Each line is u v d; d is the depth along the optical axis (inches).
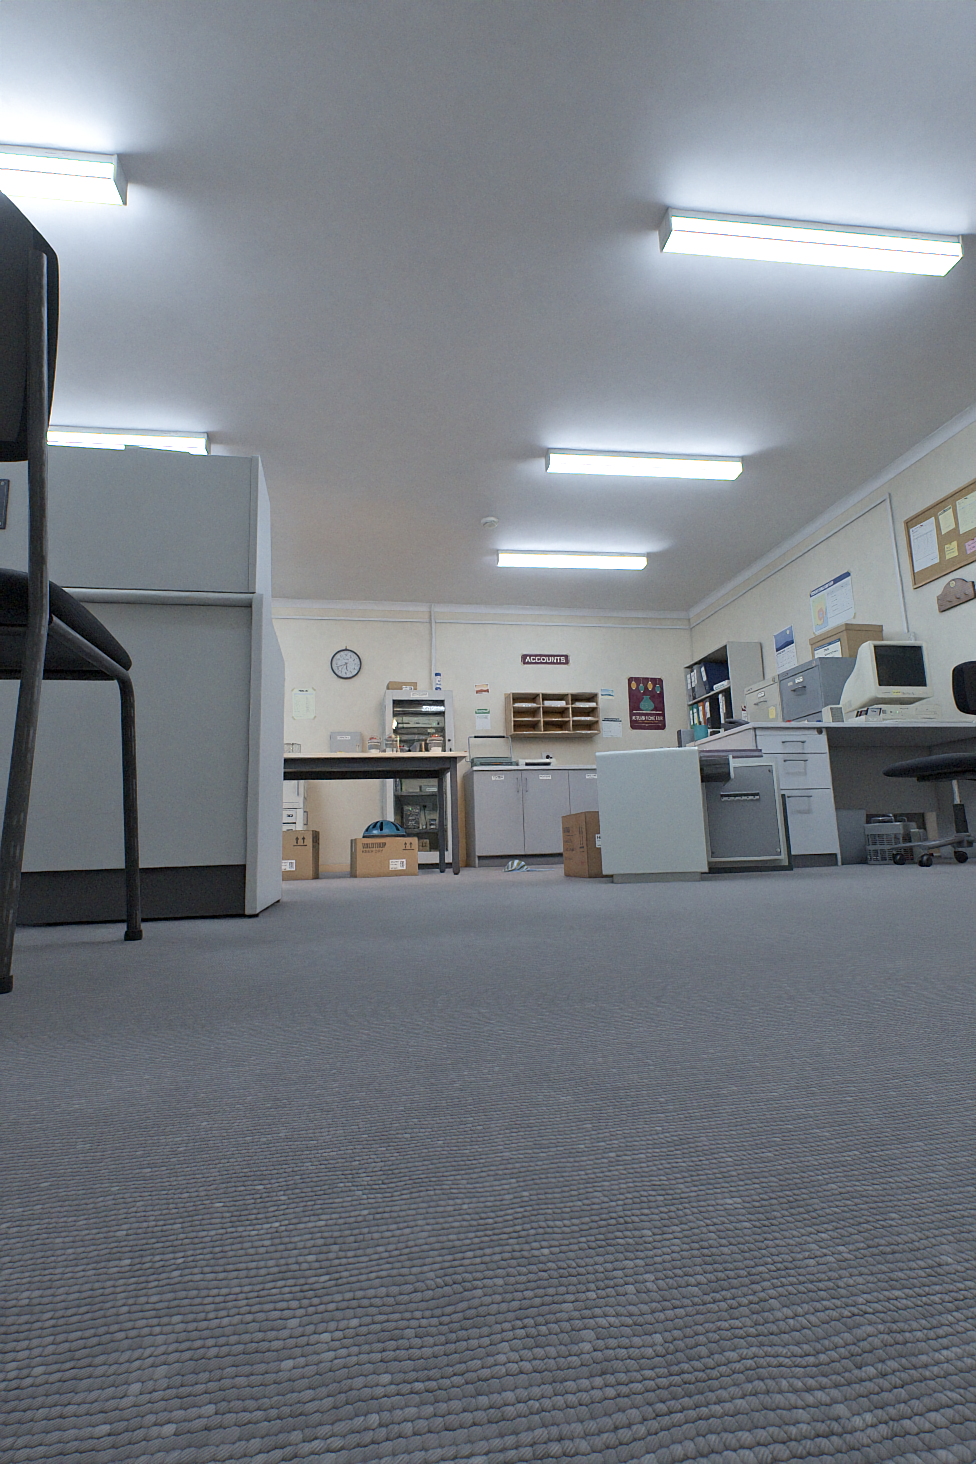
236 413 167.03
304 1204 10.44
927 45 94.48
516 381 159.07
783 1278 8.27
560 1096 14.66
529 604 302.63
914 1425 6.13
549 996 24.80
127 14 88.02
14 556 65.48
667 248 119.90
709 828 117.64
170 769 64.97
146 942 46.50
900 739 171.64
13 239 36.37
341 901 83.65
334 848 275.52
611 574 272.67
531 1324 7.61
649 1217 9.74
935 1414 6.24
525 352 149.94
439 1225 9.71
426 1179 11.11
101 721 64.61
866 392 167.21
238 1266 8.89
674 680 313.81
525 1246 9.13
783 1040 18.26
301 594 282.37
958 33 93.20
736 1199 10.15
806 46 94.11
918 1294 7.90
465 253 124.72
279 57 93.30
